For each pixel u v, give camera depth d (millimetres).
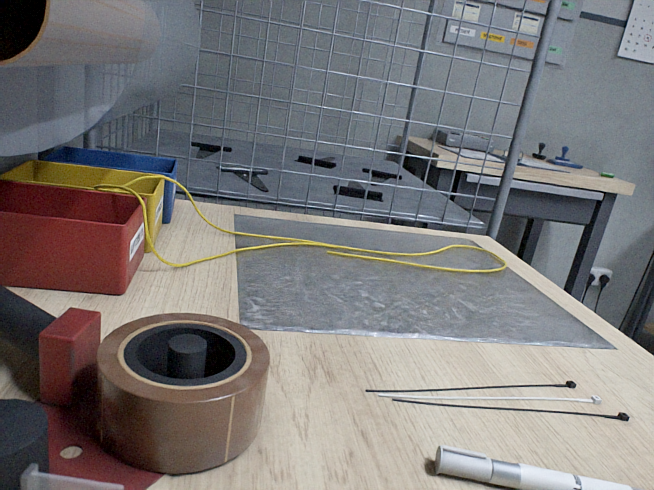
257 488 289
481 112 2077
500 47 1981
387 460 329
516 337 537
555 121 2136
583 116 2146
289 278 587
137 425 276
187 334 326
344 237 773
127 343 316
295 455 319
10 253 450
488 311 591
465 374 448
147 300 480
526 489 317
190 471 288
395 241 797
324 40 1897
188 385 286
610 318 2527
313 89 1951
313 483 300
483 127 2099
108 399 282
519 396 428
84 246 458
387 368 436
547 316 606
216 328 352
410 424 368
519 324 570
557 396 437
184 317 358
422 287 629
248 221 770
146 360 333
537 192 1726
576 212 1774
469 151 1806
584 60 2065
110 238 459
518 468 320
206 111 1921
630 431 405
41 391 319
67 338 308
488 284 679
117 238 460
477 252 814
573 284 1877
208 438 285
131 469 285
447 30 1931
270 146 1516
